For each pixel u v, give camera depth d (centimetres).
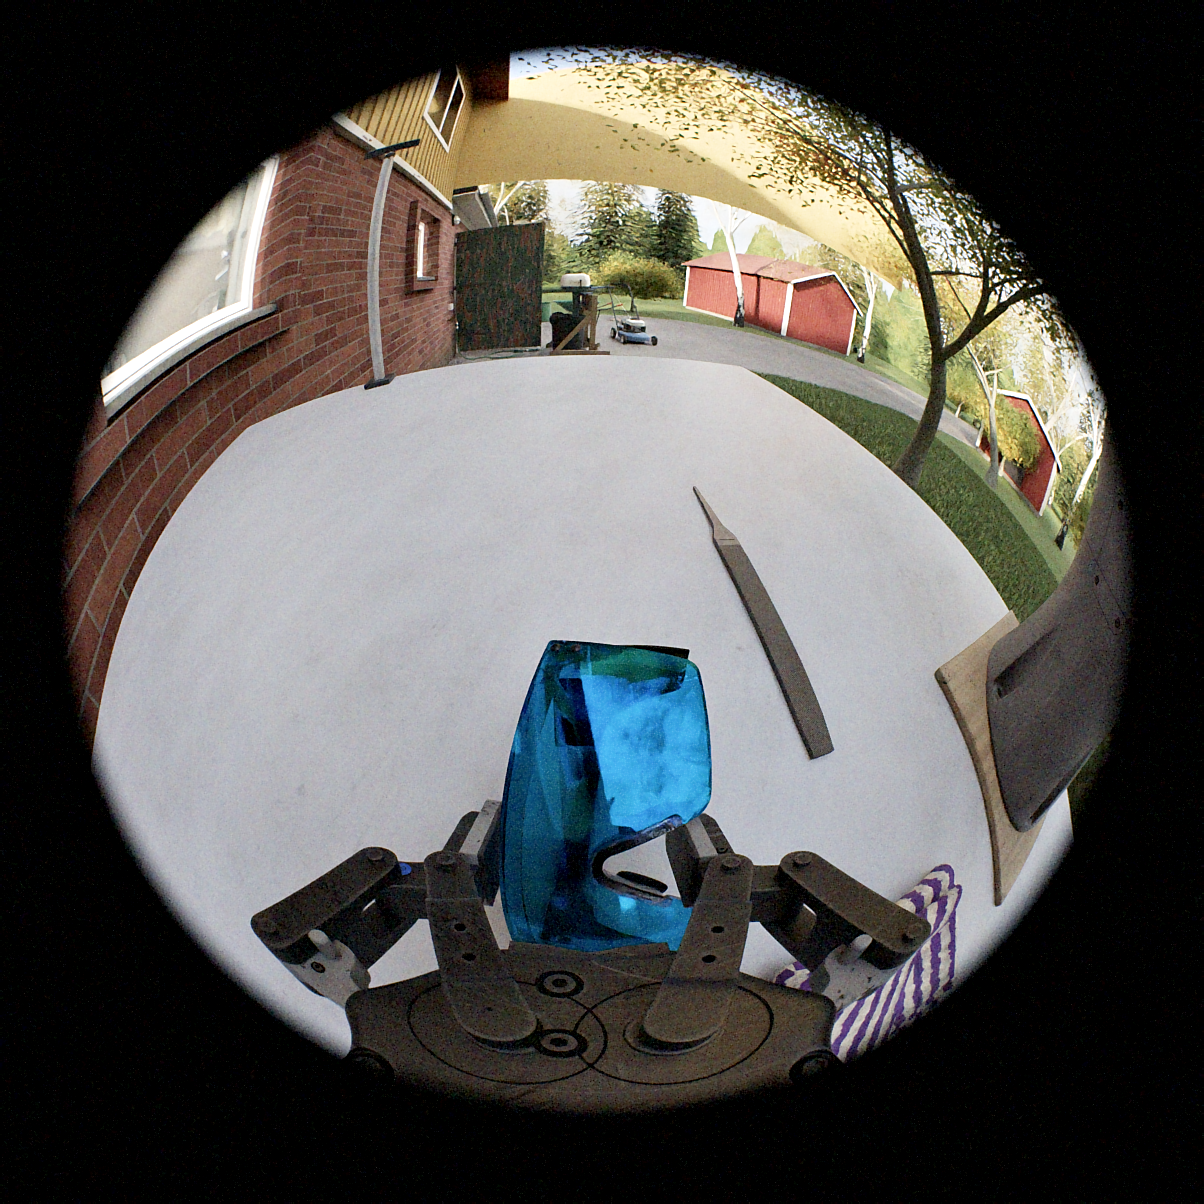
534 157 209.3
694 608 25.8
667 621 24.9
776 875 7.1
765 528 32.9
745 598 25.9
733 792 17.0
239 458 45.9
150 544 31.8
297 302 69.9
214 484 39.7
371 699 19.3
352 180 50.8
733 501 35.6
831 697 20.9
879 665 22.6
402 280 191.3
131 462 18.0
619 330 549.8
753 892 6.7
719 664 22.7
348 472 37.7
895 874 11.5
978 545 206.5
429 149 96.3
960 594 28.8
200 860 6.0
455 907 5.2
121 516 17.8
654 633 24.1
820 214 268.3
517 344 471.6
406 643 22.3
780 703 20.7
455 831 9.7
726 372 76.8
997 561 197.5
